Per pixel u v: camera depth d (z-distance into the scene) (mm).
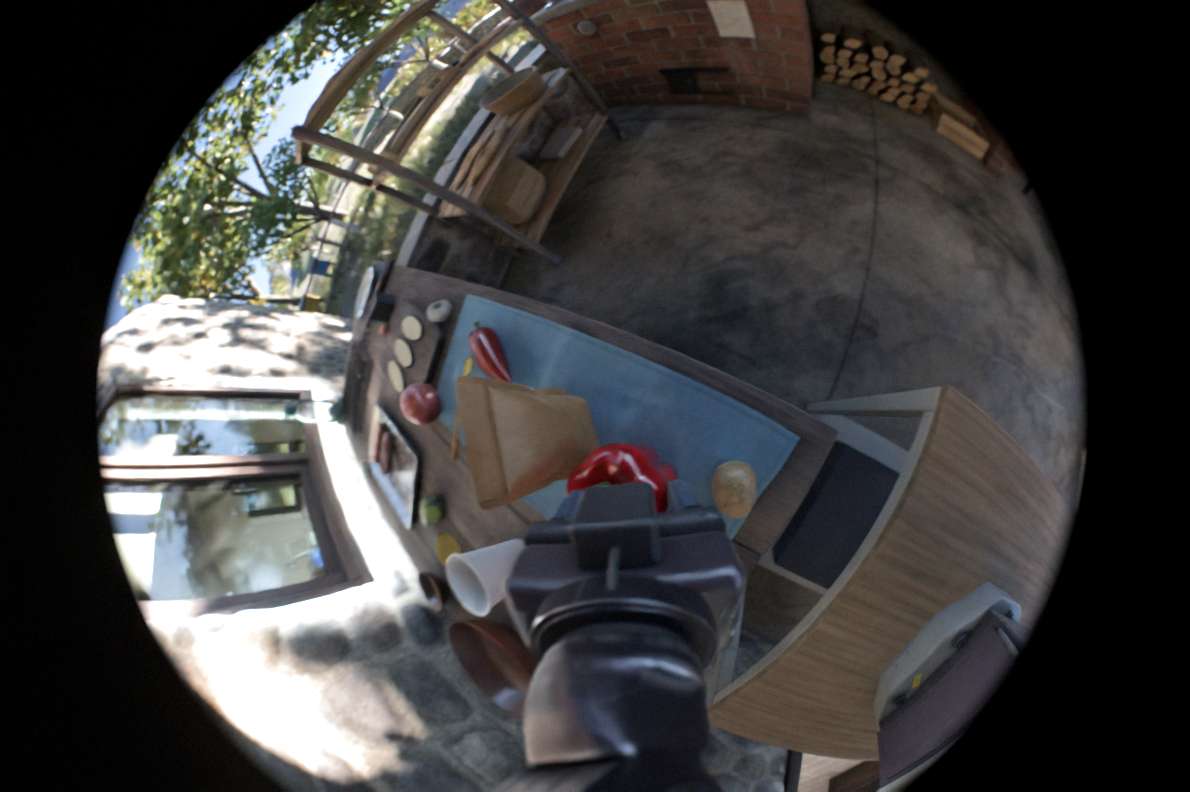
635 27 467
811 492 631
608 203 1165
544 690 52
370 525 691
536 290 1370
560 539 123
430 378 498
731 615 81
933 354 515
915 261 512
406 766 147
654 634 68
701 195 943
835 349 732
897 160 426
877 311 636
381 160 480
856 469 523
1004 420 288
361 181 625
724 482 211
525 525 378
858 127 484
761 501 233
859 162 549
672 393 274
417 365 508
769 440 231
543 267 1352
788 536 633
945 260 419
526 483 238
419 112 460
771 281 837
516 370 385
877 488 485
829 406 541
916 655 87
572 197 1272
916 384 564
